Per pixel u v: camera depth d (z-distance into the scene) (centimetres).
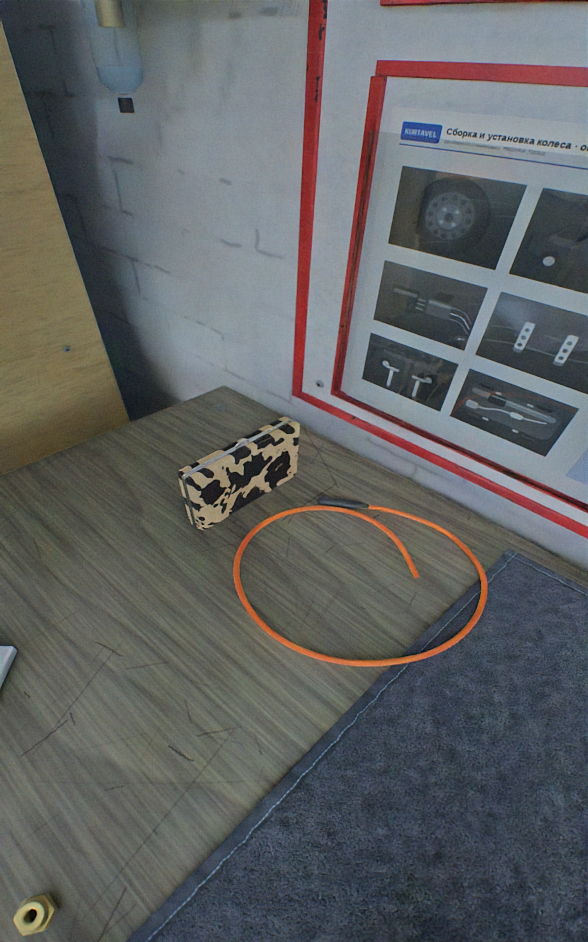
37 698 32.3
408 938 23.0
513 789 28.5
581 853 25.9
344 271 43.1
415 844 26.2
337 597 39.4
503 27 25.2
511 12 24.6
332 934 23.1
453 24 26.6
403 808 27.6
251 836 26.4
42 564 41.1
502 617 37.9
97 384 68.7
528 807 27.7
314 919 23.6
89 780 28.6
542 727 31.4
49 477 49.6
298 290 47.8
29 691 32.7
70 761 29.4
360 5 29.0
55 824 26.7
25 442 66.7
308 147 37.4
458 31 26.7
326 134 36.1
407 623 37.7
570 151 26.6
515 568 41.7
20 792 27.9
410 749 30.2
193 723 31.4
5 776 28.6
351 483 50.2
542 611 38.4
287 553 42.8
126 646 35.5
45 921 22.7
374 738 30.7
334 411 55.8
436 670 34.4
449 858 25.7
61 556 41.8
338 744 30.3
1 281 51.5
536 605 38.8
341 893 24.4
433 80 29.1
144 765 29.4
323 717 32.0
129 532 44.2
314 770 29.1
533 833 26.7
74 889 24.5
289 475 49.5
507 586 40.2
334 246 42.1
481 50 26.6
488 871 25.3
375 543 44.0
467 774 29.1
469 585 40.6
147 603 38.5
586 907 24.0
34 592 38.9
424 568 41.9
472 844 26.3
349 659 34.8
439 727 31.3
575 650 35.8
